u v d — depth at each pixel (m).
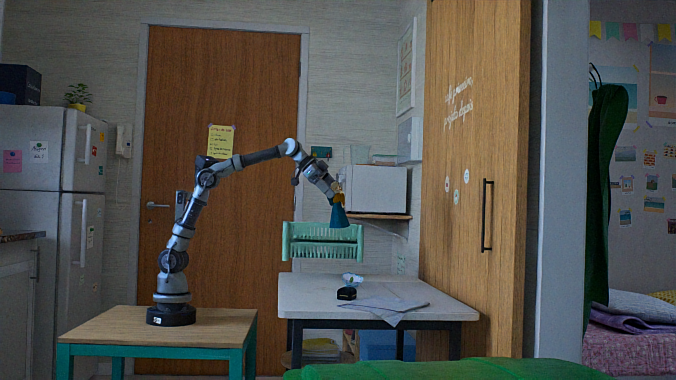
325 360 2.229
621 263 3.727
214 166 1.974
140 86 3.406
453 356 1.714
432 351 2.300
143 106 3.411
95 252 3.175
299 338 1.665
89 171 3.025
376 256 3.548
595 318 2.992
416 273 2.908
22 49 3.344
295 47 3.525
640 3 3.789
